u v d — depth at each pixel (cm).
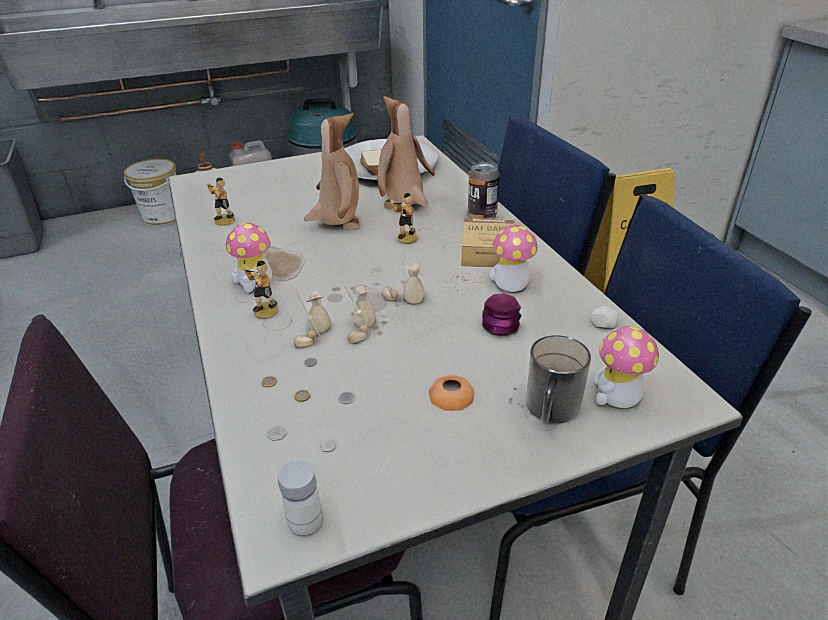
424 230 133.5
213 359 100.2
